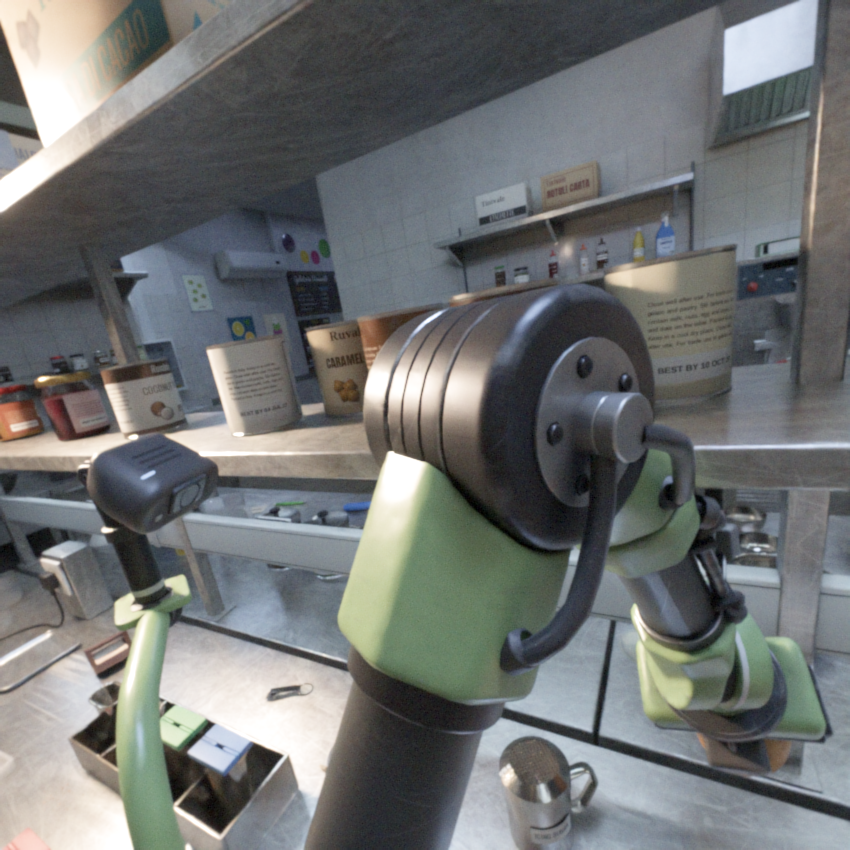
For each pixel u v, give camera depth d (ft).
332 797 0.389
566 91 9.052
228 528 2.763
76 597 3.409
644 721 1.890
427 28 1.169
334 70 1.280
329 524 3.434
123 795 0.908
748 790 1.636
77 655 3.050
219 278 18.694
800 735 0.854
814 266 1.134
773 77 5.534
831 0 0.984
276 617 3.077
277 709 2.296
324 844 0.383
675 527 0.503
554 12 1.199
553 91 9.152
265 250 20.834
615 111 8.791
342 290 12.997
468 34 1.226
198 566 3.083
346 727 0.399
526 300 0.323
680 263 1.144
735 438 0.927
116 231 2.361
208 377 18.226
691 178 7.755
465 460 0.324
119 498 1.105
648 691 1.001
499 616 0.337
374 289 12.498
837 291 1.129
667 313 1.189
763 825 1.472
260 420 1.887
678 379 1.229
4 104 7.570
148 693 1.035
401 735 0.364
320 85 1.343
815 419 0.952
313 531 2.407
